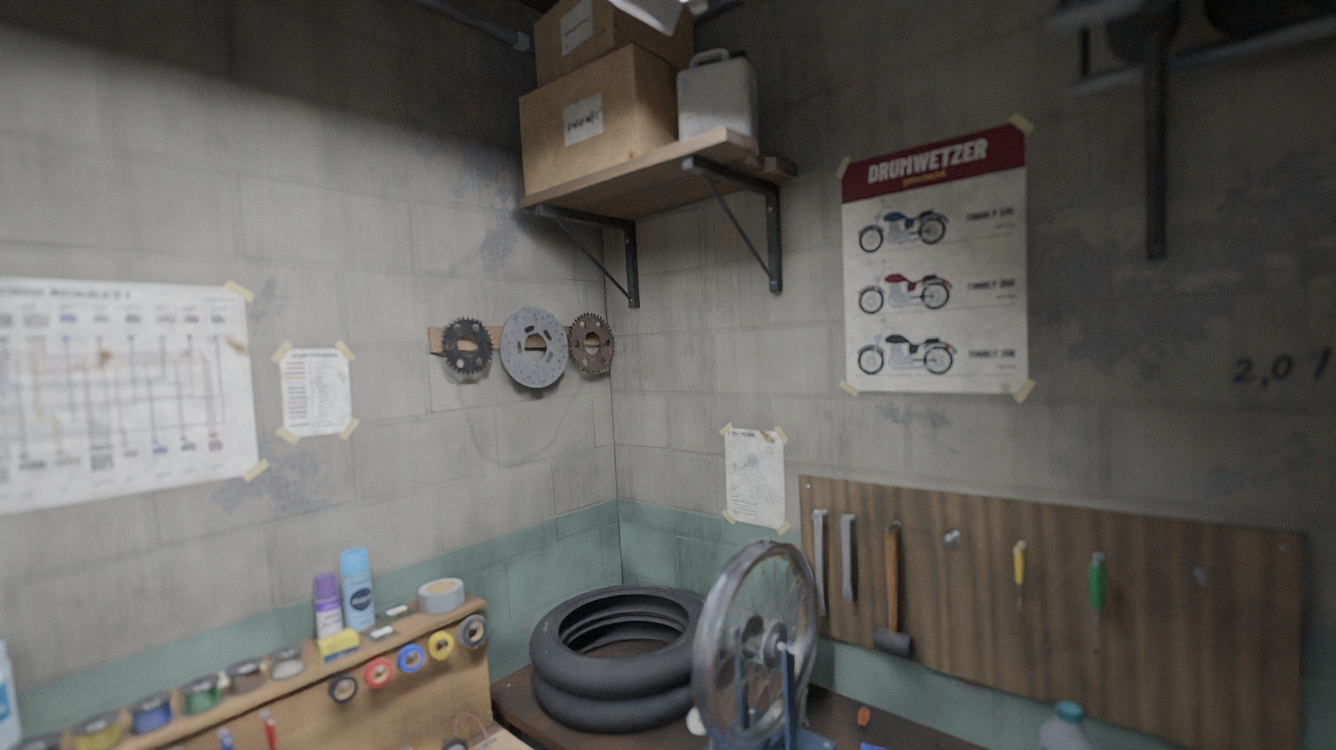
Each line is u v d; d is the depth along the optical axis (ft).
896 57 4.524
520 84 5.990
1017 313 4.129
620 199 5.522
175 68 3.871
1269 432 3.340
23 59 3.332
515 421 5.975
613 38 4.763
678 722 5.028
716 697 3.902
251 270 4.216
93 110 3.564
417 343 5.180
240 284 4.165
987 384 4.299
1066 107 3.842
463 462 5.527
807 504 5.321
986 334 4.274
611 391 7.044
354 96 4.749
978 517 4.371
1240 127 3.312
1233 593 3.458
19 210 3.329
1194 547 3.561
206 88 4.000
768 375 5.547
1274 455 3.334
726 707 5.202
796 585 5.099
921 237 4.510
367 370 4.848
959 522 4.464
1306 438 3.243
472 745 4.856
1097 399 3.876
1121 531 3.798
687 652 5.099
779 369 5.462
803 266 5.206
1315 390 3.203
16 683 3.324
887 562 4.690
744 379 5.731
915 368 4.629
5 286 3.284
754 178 4.968
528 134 5.545
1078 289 3.890
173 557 3.879
